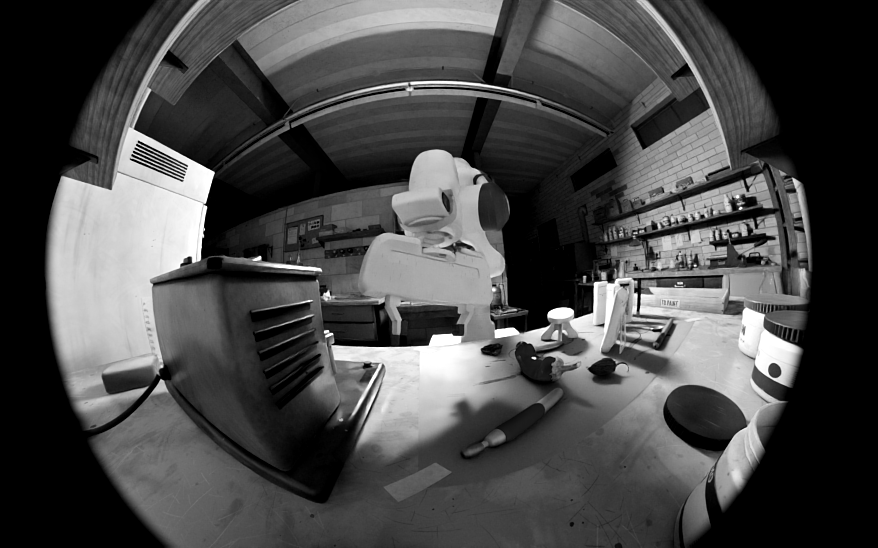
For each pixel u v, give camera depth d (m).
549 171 3.412
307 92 1.164
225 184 1.978
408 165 3.415
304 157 2.043
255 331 0.071
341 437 0.104
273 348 0.083
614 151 1.468
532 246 4.840
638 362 0.130
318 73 0.959
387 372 0.311
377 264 0.246
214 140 0.950
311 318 0.140
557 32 0.422
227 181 1.951
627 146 1.171
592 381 0.157
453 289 0.288
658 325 0.178
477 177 0.472
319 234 2.253
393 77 1.308
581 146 2.192
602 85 0.768
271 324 0.089
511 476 0.071
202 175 0.258
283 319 0.103
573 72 0.813
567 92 1.160
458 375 0.285
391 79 1.334
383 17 0.504
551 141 2.338
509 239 6.408
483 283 0.318
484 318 0.809
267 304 0.088
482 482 0.073
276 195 3.349
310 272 0.144
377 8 0.402
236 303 0.061
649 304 0.296
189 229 0.246
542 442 0.098
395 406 0.204
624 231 1.678
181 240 0.215
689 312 0.127
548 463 0.071
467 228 0.399
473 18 0.528
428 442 0.133
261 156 1.892
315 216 2.420
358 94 1.188
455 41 0.826
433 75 1.324
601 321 0.337
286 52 0.526
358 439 0.131
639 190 1.240
